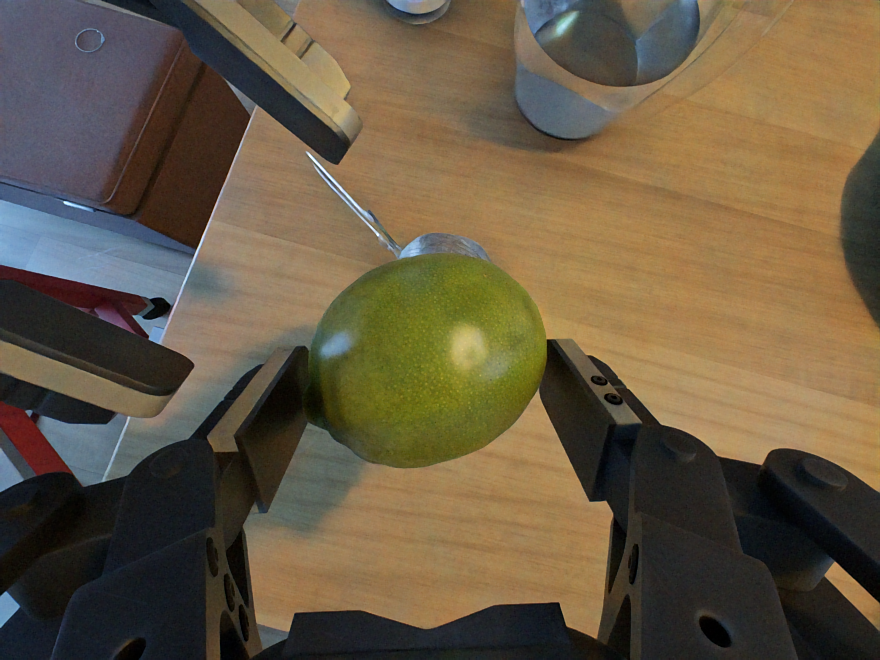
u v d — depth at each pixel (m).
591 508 0.234
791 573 0.053
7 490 0.052
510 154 0.271
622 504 0.063
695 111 0.284
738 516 0.052
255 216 0.255
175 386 0.069
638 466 0.054
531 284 0.256
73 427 0.920
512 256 0.258
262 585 0.218
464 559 0.225
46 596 0.051
